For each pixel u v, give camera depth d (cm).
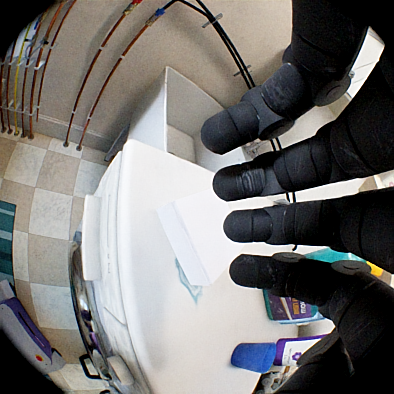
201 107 86.7
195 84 76.7
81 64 46.4
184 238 16.1
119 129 98.7
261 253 34.5
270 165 8.5
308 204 7.8
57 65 38.9
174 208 16.1
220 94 84.9
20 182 55.9
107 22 31.0
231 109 6.9
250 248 31.3
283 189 8.2
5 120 41.4
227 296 21.2
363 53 18.6
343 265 5.3
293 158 7.0
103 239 18.7
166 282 15.5
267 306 27.7
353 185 48.9
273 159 8.4
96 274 17.9
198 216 18.0
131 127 70.4
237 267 9.4
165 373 9.2
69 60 40.5
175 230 16.7
